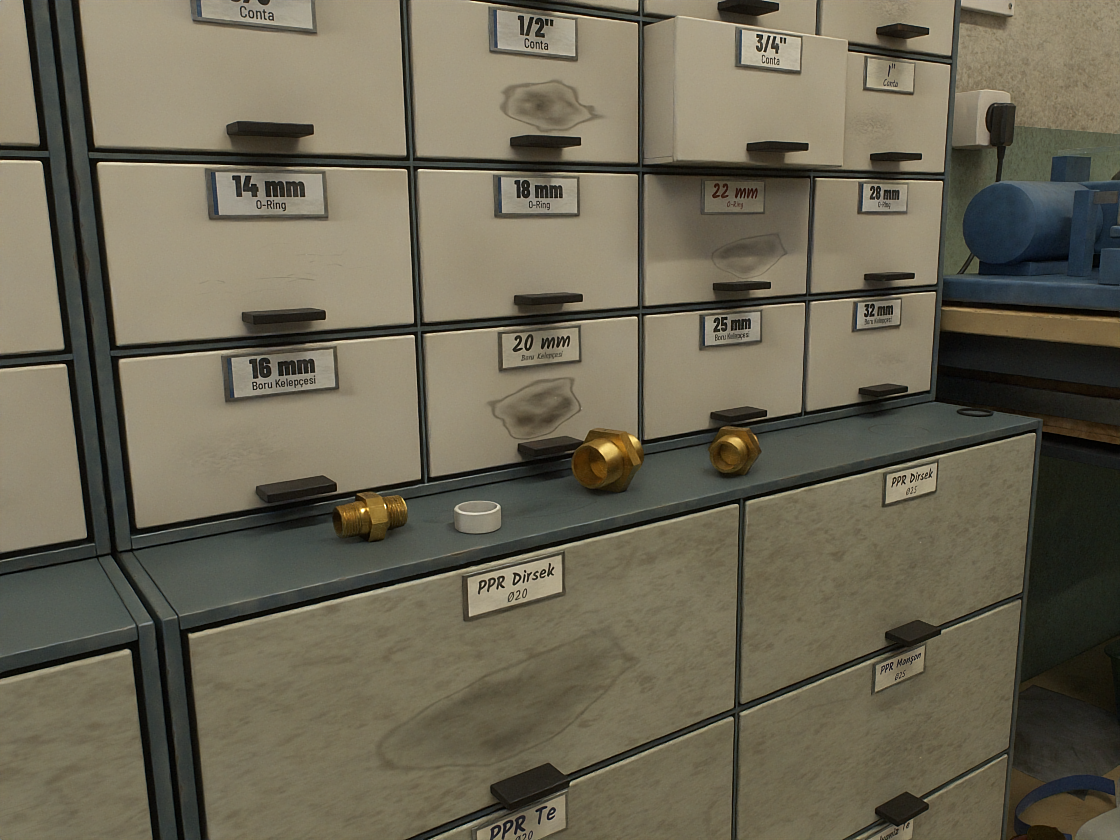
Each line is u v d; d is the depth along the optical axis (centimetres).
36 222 50.2
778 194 80.6
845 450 77.8
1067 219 100.5
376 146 60.1
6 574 52.3
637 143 71.5
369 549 55.5
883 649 80.4
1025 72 134.8
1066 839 110.9
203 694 47.6
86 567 53.2
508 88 64.7
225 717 48.4
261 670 49.1
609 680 63.0
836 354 88.1
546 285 68.9
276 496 57.5
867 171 87.3
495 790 58.2
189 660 47.6
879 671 79.9
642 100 71.8
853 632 77.3
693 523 65.1
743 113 72.3
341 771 52.7
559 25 65.9
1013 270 102.2
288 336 59.3
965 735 89.7
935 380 97.6
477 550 55.6
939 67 89.9
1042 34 135.7
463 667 56.2
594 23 67.7
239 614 48.1
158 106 52.6
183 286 54.9
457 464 67.1
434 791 56.5
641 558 62.9
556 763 61.5
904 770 84.8
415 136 61.6
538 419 70.3
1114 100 149.3
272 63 55.7
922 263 93.2
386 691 53.5
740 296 80.0
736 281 79.5
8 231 49.6
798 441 81.2
